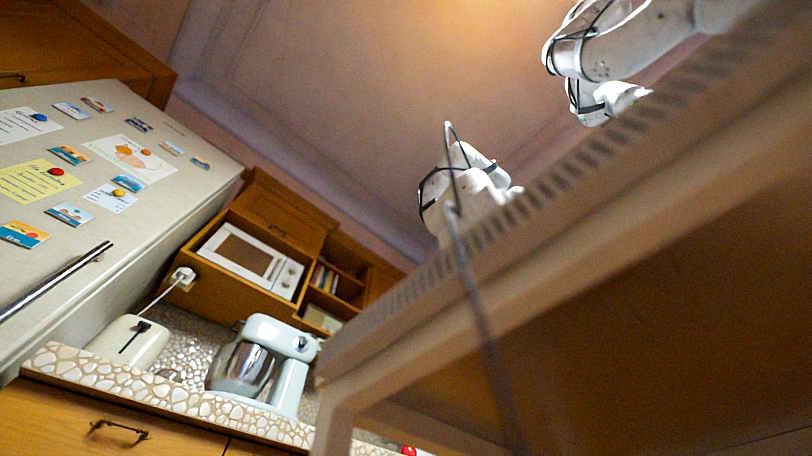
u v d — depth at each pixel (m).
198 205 1.029
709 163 0.186
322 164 2.847
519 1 2.137
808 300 0.306
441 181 0.731
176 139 1.145
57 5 1.214
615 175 0.204
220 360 0.851
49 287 0.564
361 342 0.314
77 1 1.253
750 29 0.177
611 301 0.300
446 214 0.278
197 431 0.658
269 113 2.563
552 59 0.570
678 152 0.207
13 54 0.935
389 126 2.646
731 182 0.181
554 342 0.341
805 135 0.165
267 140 2.656
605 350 0.353
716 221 0.243
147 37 1.851
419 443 0.422
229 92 2.458
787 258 0.270
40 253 0.629
